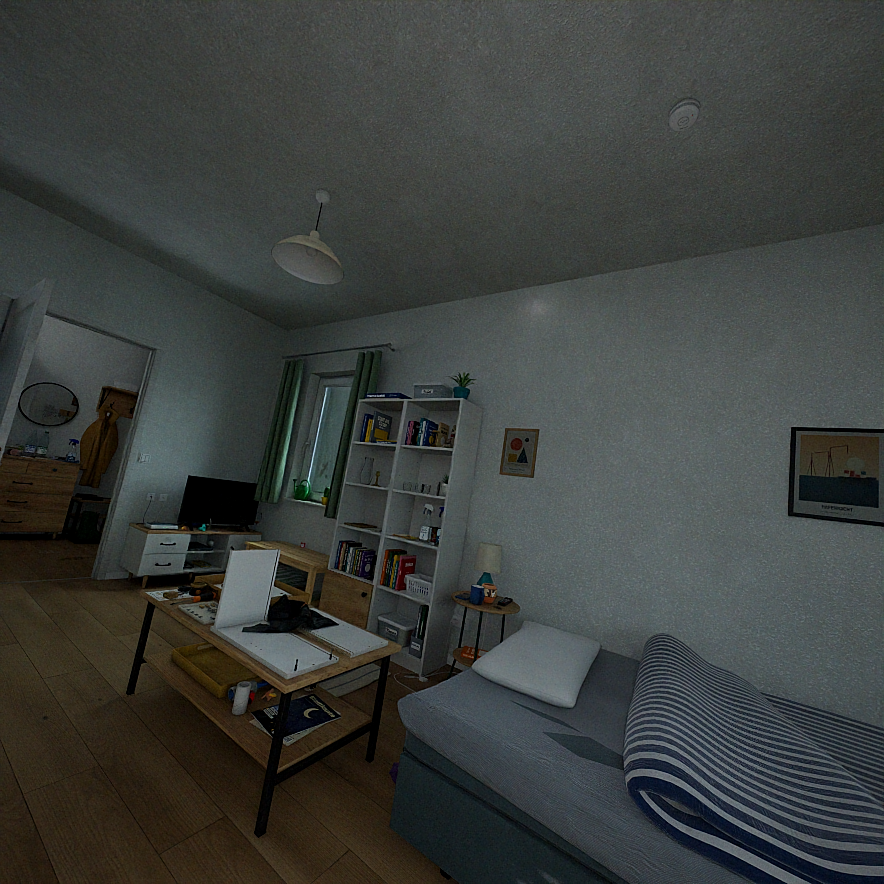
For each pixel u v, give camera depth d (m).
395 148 1.926
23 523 4.111
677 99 1.514
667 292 2.401
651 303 2.439
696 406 2.200
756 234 2.109
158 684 1.935
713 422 2.141
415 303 3.466
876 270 1.900
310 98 1.739
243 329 4.185
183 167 2.272
